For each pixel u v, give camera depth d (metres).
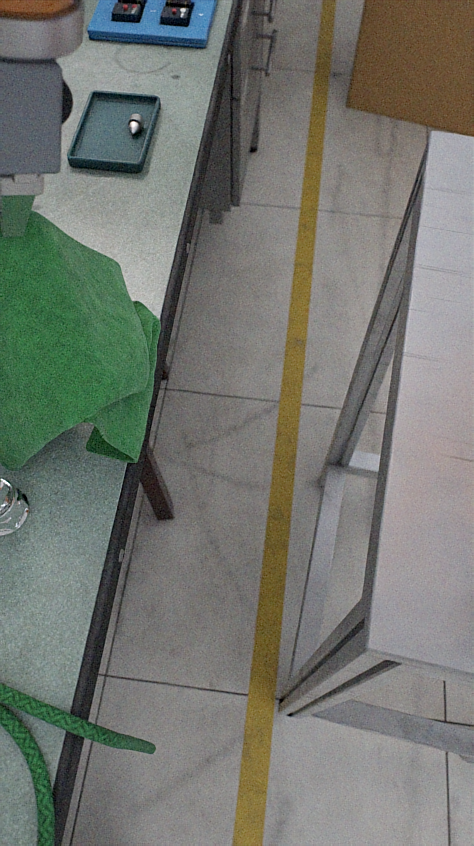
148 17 0.662
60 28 0.253
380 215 1.618
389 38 1.620
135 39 0.654
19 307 0.352
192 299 1.483
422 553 0.378
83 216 0.538
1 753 0.344
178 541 1.202
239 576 1.170
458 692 1.077
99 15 0.663
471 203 0.519
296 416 1.333
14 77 0.252
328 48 1.961
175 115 0.602
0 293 0.350
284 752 1.032
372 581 0.374
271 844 0.972
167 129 0.592
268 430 1.317
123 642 1.113
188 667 1.094
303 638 0.986
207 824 0.984
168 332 0.497
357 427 0.993
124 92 0.600
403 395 0.430
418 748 1.036
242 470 1.273
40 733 0.348
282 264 1.537
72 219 0.536
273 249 1.560
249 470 1.273
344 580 1.168
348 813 0.992
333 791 1.006
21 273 0.350
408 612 0.361
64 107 0.290
